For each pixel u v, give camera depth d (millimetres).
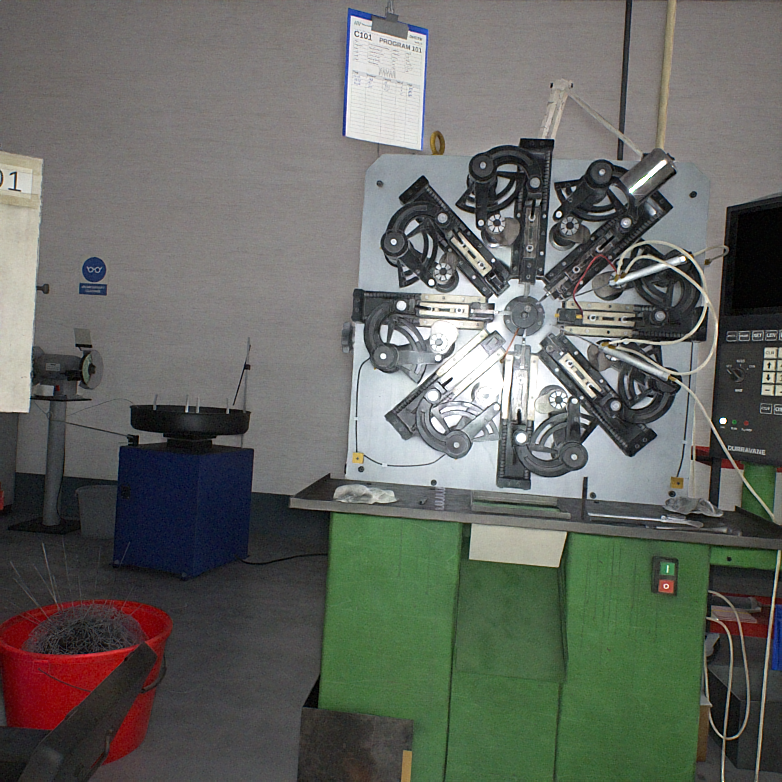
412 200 1832
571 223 1688
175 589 3403
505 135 4490
